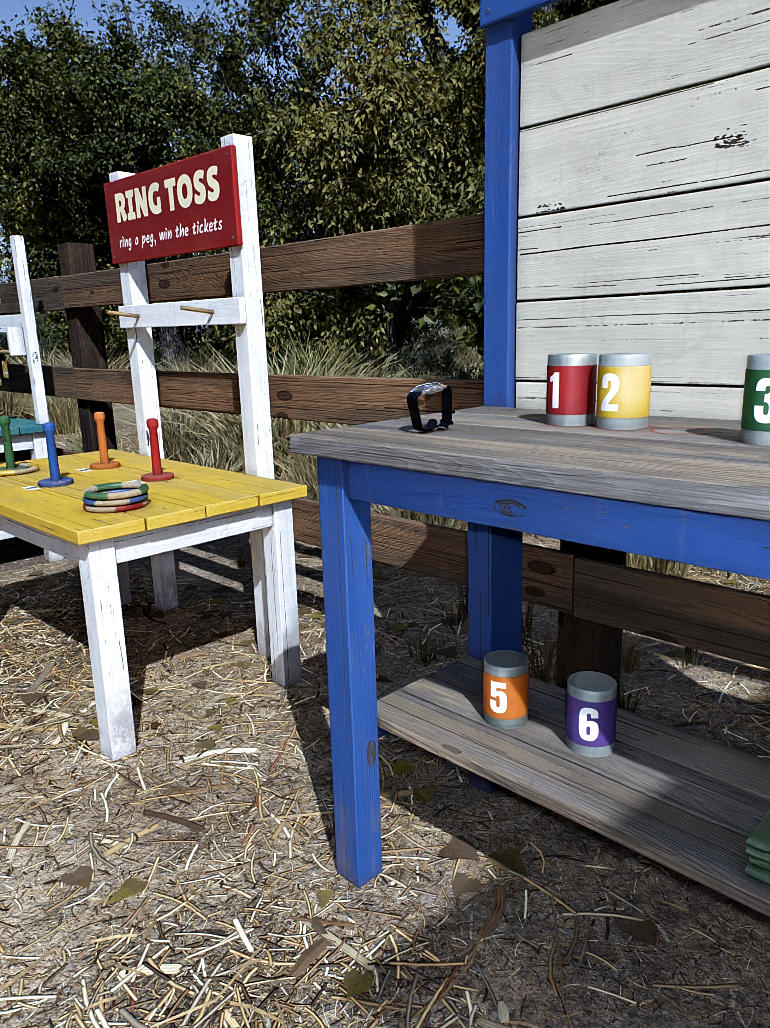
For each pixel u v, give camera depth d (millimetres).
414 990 1164
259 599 2320
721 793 1115
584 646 1788
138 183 2331
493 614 1547
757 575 793
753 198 1174
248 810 1606
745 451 942
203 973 1210
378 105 7422
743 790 1127
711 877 956
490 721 1313
